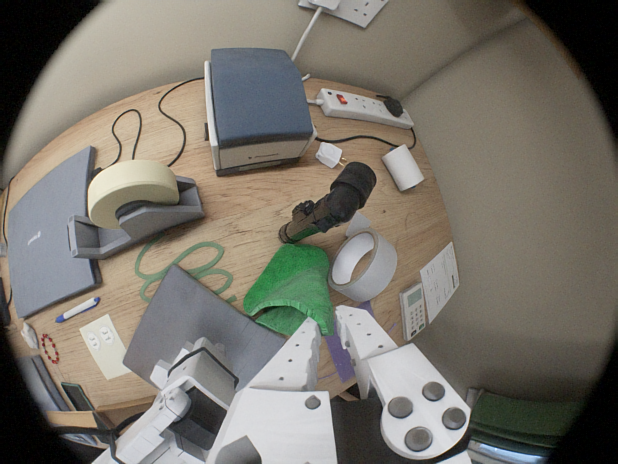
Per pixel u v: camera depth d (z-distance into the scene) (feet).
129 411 0.327
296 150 0.722
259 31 0.543
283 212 0.808
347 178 0.372
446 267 1.351
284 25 0.542
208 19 0.344
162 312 0.515
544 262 0.712
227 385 0.351
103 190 0.230
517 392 0.744
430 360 2.163
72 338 0.268
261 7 0.381
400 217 1.132
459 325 1.671
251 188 0.759
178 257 0.601
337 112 0.955
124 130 0.492
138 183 0.293
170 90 0.590
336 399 3.333
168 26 0.262
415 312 1.046
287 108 0.547
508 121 0.703
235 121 0.477
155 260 0.560
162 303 0.521
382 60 0.931
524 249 0.899
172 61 0.489
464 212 1.414
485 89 0.732
